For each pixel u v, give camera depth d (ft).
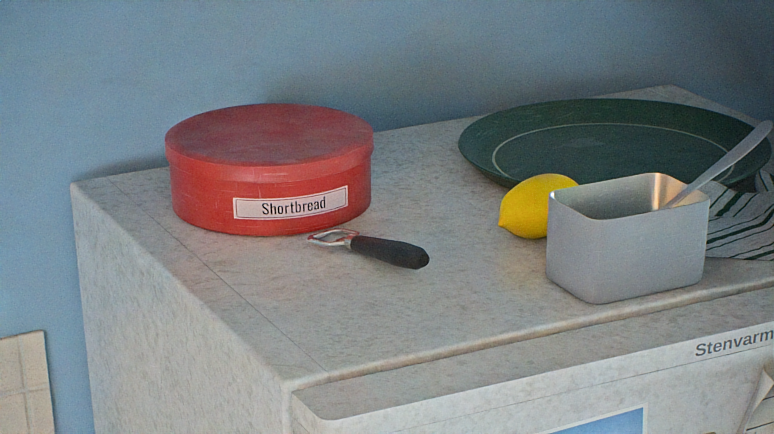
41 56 5.526
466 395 4.216
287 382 4.273
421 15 6.020
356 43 5.965
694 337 4.451
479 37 6.154
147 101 5.742
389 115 6.143
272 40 5.830
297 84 5.941
